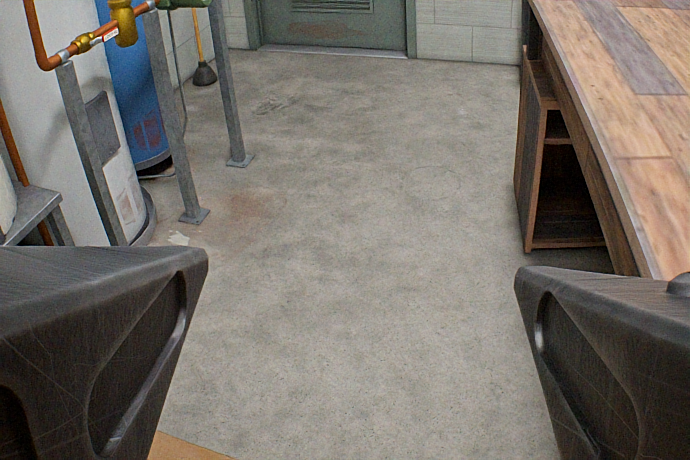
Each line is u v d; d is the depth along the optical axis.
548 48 1.616
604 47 1.240
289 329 1.526
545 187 2.005
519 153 1.932
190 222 1.963
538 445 1.141
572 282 0.052
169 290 0.052
